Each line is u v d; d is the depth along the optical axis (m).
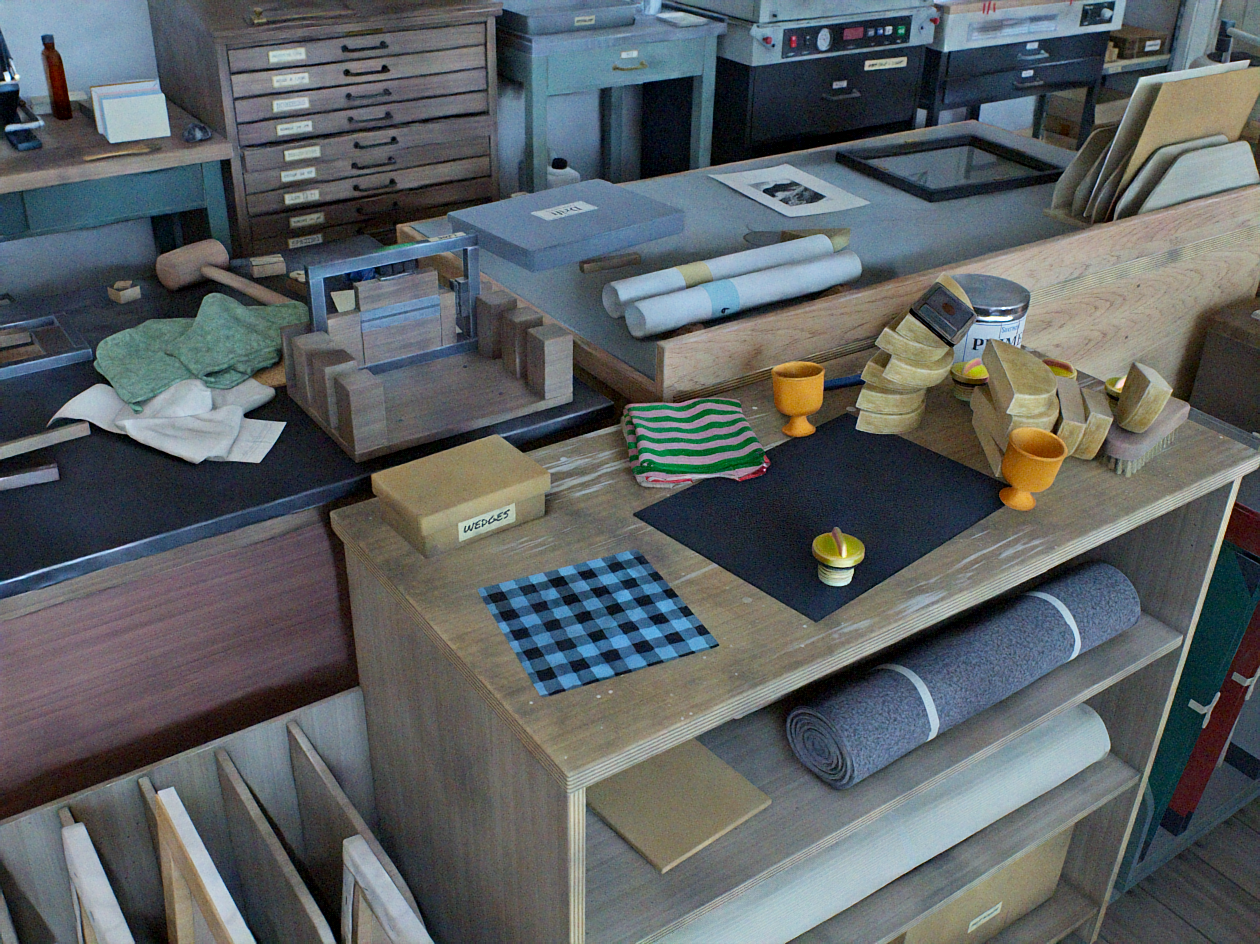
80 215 3.031
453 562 1.292
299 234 3.450
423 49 3.425
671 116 4.377
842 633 1.202
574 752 1.052
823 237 1.961
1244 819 2.230
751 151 4.879
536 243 2.013
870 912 1.574
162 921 1.457
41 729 1.379
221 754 1.387
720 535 1.342
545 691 1.118
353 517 1.362
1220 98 2.220
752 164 2.561
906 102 4.436
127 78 3.574
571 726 1.080
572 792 1.040
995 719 1.521
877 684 1.440
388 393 1.592
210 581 1.424
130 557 1.313
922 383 1.502
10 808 1.398
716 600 1.245
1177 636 1.673
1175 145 2.218
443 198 3.646
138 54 3.563
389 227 3.600
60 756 1.407
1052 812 1.730
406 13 3.309
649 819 1.355
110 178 3.035
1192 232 2.210
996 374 1.474
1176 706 1.899
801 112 4.173
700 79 3.992
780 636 1.196
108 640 1.380
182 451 1.450
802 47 4.027
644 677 1.139
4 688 1.332
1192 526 1.620
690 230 2.199
